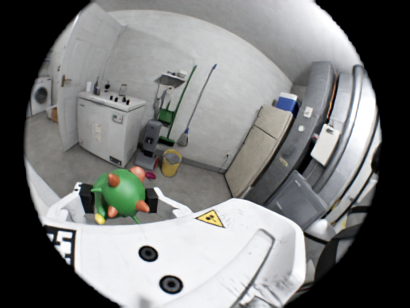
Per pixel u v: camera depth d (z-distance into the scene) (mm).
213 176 2013
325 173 489
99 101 743
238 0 368
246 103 1658
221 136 1871
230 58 1300
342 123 404
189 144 1864
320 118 643
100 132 925
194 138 1828
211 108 1641
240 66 1368
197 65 1320
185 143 1781
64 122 565
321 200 443
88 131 876
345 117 362
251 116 1769
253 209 73
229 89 1533
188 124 1711
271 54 1122
